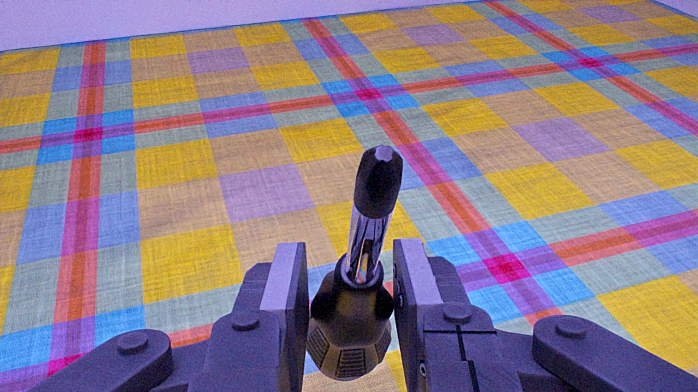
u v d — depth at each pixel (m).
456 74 0.525
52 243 0.332
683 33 0.615
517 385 0.076
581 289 0.305
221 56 0.556
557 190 0.378
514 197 0.372
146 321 0.285
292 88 0.499
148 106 0.471
